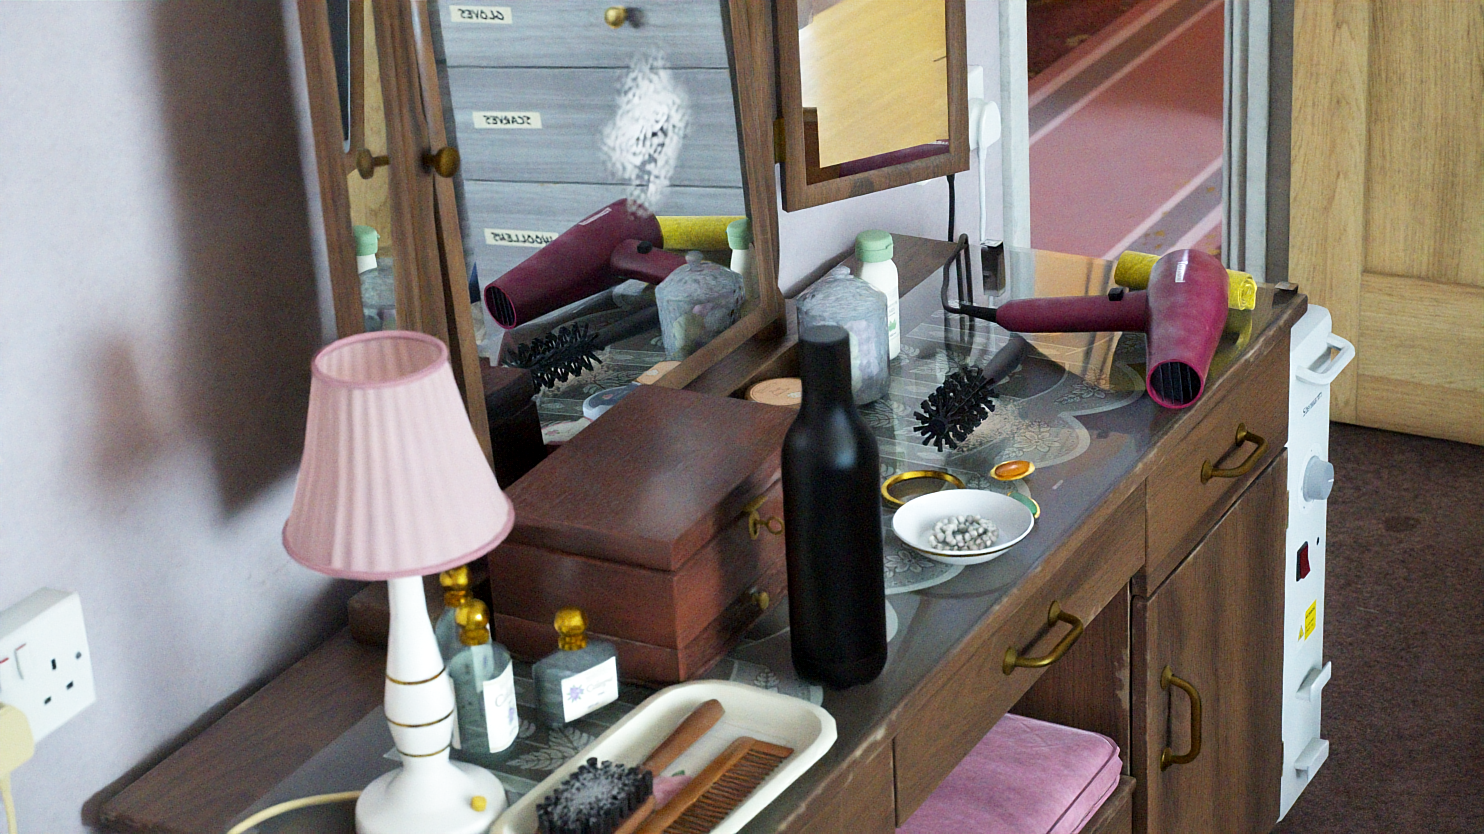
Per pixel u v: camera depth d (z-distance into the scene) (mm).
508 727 2094
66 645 2015
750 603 2253
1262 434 2794
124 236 2048
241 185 2149
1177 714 2713
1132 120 5490
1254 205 4223
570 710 2132
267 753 2143
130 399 2081
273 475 2238
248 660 2248
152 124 2054
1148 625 2609
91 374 2041
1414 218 4088
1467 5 3933
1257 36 4120
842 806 2120
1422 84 4007
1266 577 2874
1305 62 4064
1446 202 4056
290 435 2248
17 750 1951
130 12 2016
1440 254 4090
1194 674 2736
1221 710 2821
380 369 1945
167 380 2112
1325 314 3045
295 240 2215
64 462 2032
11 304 1961
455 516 1886
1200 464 2658
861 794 2144
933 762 2248
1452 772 3404
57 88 1966
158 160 2066
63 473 2033
